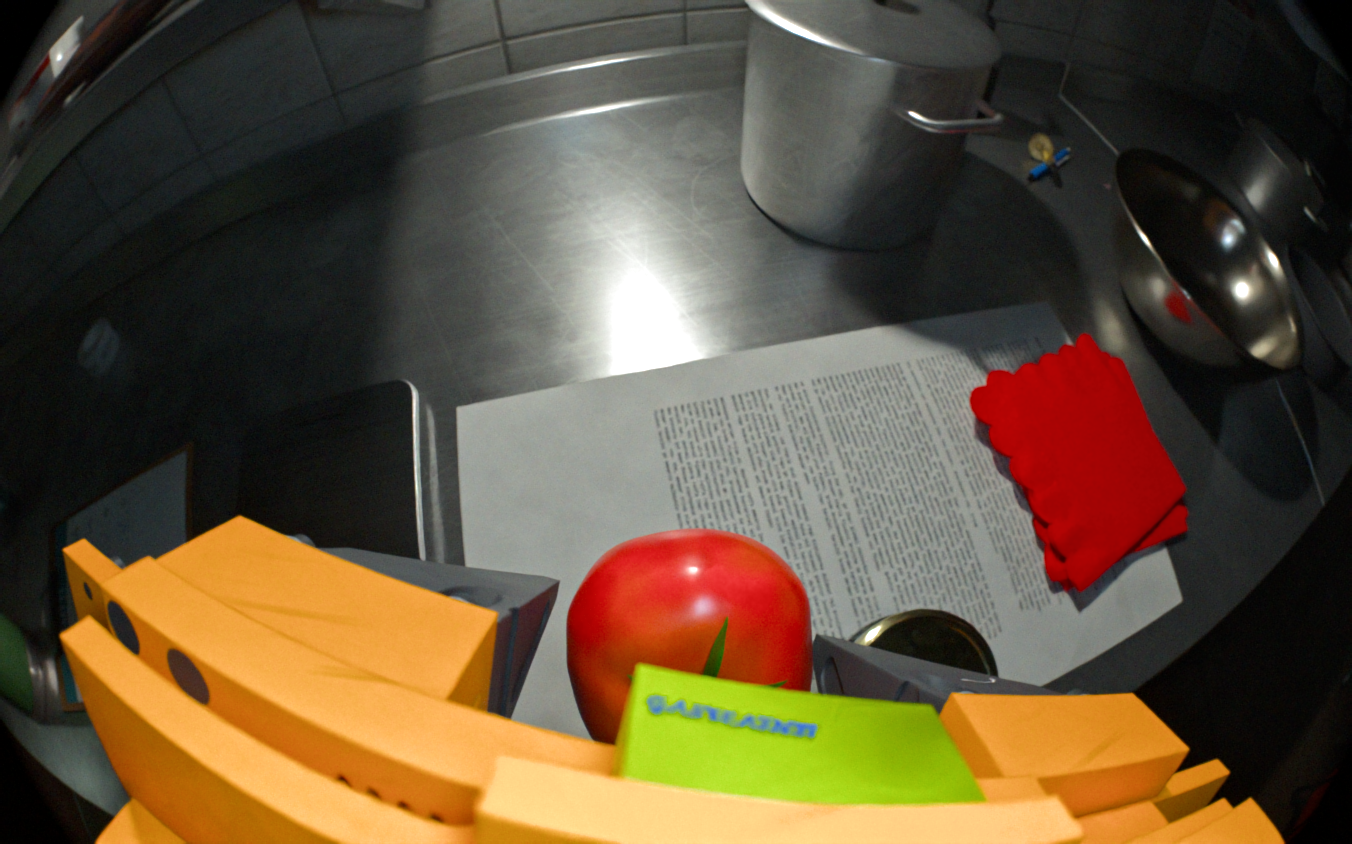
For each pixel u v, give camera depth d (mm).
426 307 469
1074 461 369
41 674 256
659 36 568
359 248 512
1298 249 445
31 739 194
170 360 458
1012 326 447
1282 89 611
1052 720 64
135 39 196
